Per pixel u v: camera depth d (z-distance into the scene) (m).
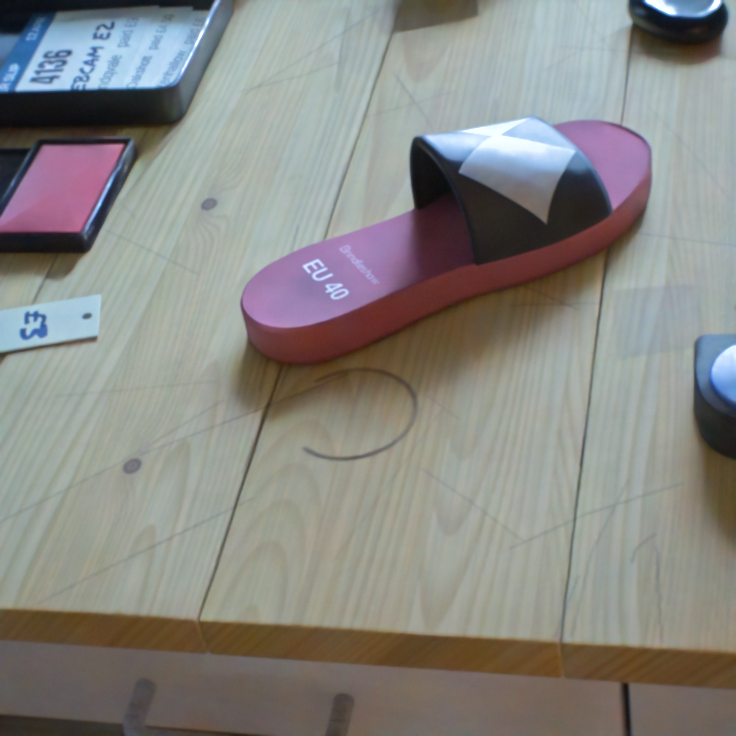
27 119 1.124
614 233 0.924
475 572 0.759
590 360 0.860
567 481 0.795
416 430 0.839
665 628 0.717
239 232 0.999
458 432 0.833
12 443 0.880
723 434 0.774
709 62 1.064
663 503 0.774
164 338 0.930
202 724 0.860
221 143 1.080
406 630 0.739
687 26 1.066
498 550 0.768
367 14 1.184
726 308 0.875
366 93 1.100
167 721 0.865
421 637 0.738
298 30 1.182
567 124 0.986
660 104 1.035
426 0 1.187
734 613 0.718
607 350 0.863
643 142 0.957
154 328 0.938
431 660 0.748
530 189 0.889
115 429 0.876
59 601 0.786
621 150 0.957
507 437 0.825
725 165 0.974
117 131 1.113
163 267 0.983
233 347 0.914
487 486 0.801
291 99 1.109
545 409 0.837
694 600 0.727
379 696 0.810
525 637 0.726
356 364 0.887
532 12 1.150
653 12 1.082
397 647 0.746
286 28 1.187
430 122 1.061
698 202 0.950
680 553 0.749
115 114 1.105
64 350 0.936
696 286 0.892
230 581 0.779
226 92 1.130
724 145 0.990
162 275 0.977
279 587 0.771
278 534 0.798
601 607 0.732
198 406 0.880
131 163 1.069
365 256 0.915
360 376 0.879
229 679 0.826
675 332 0.866
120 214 1.034
